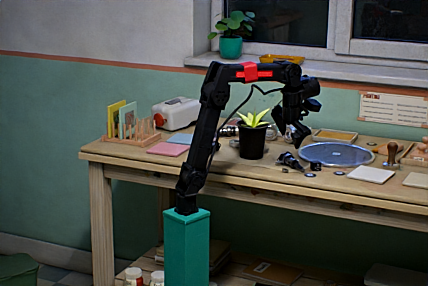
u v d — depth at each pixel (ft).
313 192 7.455
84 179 11.275
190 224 7.032
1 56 11.319
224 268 9.786
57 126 11.223
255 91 9.696
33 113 11.352
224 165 7.957
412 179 7.487
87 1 10.412
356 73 8.985
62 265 11.863
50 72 11.010
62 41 10.771
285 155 7.918
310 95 7.352
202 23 10.096
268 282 9.424
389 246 9.484
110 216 8.932
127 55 10.371
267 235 10.193
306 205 7.671
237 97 9.828
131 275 9.141
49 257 11.936
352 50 9.522
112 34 10.383
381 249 9.541
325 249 9.878
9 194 12.004
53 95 11.100
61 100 11.062
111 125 8.738
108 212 8.876
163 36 10.052
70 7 10.557
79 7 10.494
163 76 10.217
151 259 10.023
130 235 11.190
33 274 10.474
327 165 7.942
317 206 7.622
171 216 7.101
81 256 11.645
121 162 8.352
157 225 10.930
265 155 8.309
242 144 8.136
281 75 7.159
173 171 8.091
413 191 7.240
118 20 10.282
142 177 8.445
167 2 9.891
